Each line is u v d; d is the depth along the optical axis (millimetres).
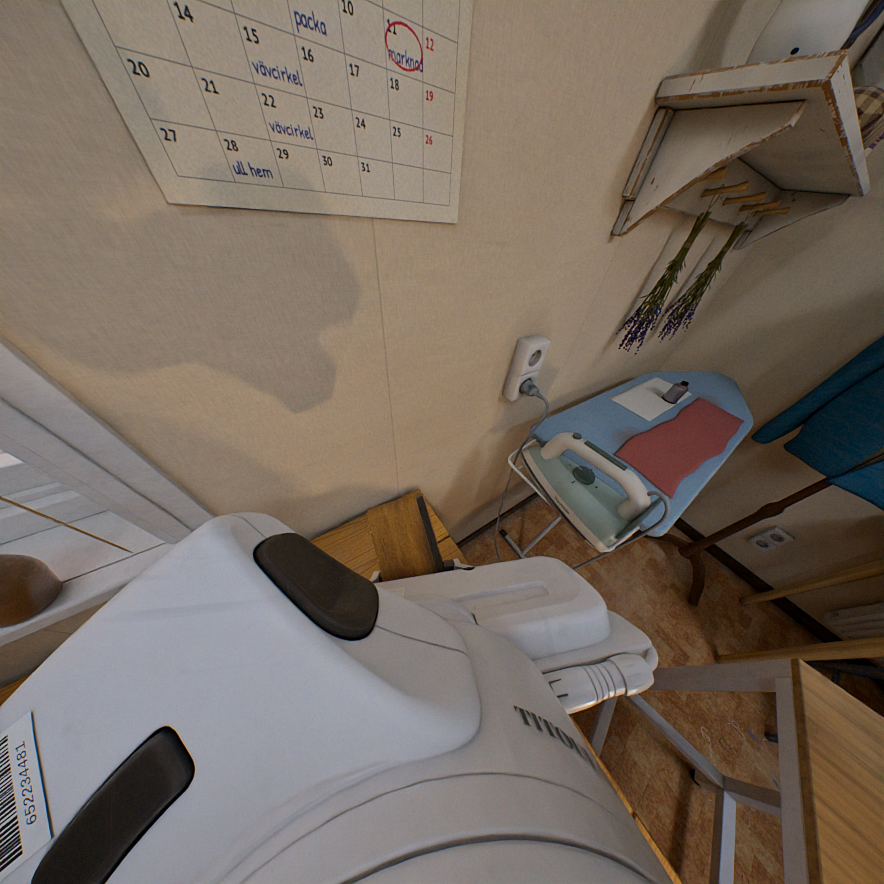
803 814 354
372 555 517
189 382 266
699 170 371
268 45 173
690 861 736
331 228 252
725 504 1329
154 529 334
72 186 167
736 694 1020
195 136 179
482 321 441
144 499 301
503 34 235
